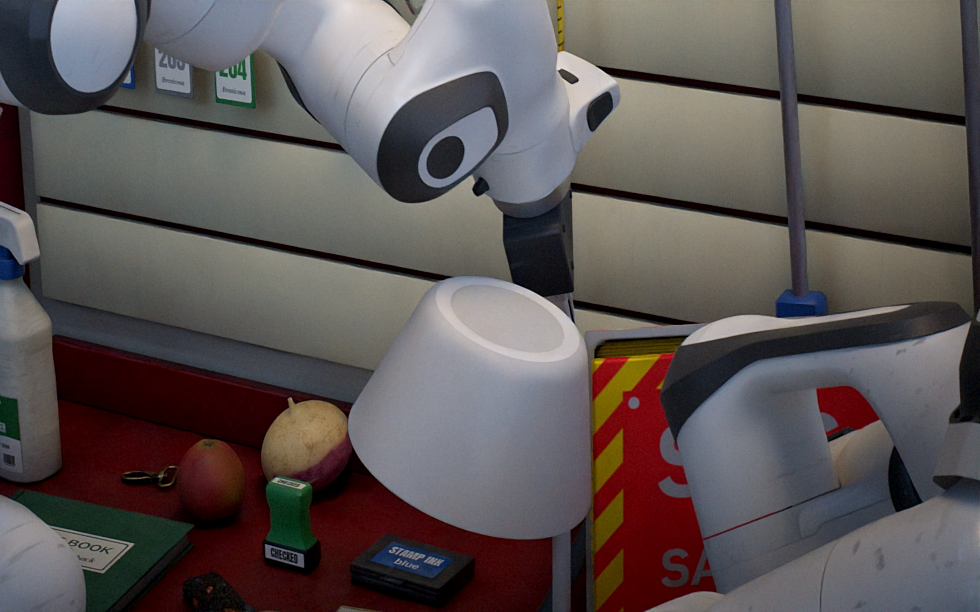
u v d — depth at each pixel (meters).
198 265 2.536
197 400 2.582
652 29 2.205
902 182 2.106
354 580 2.275
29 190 2.668
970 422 1.193
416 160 1.812
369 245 2.417
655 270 2.253
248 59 2.412
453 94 1.816
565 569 1.878
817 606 1.204
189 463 2.383
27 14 1.491
